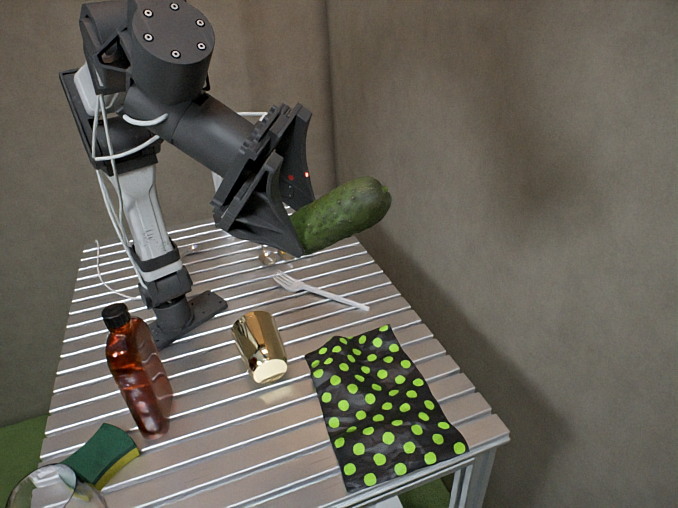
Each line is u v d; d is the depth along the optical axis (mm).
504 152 743
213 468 607
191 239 1125
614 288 602
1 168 1198
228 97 1327
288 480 587
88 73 515
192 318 844
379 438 606
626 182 547
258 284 952
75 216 1333
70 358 797
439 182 957
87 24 371
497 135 748
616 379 636
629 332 596
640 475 634
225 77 1296
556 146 637
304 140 435
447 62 826
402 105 1024
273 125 382
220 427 667
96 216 1357
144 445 642
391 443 599
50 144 1214
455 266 980
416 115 977
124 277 1001
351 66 1234
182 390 723
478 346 970
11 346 1461
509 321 844
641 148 518
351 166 1424
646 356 580
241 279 970
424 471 599
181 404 700
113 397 730
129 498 577
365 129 1251
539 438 842
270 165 355
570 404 739
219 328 843
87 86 538
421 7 859
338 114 1419
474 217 868
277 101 1386
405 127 1036
